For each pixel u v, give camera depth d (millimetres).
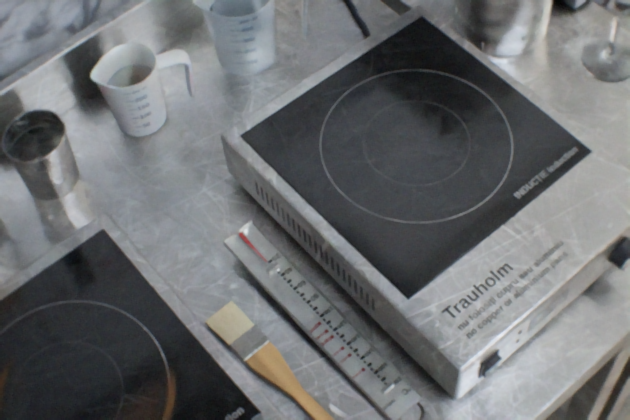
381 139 1080
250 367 1026
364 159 1066
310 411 993
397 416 992
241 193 1157
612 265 1078
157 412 917
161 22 1253
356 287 1026
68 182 1158
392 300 975
